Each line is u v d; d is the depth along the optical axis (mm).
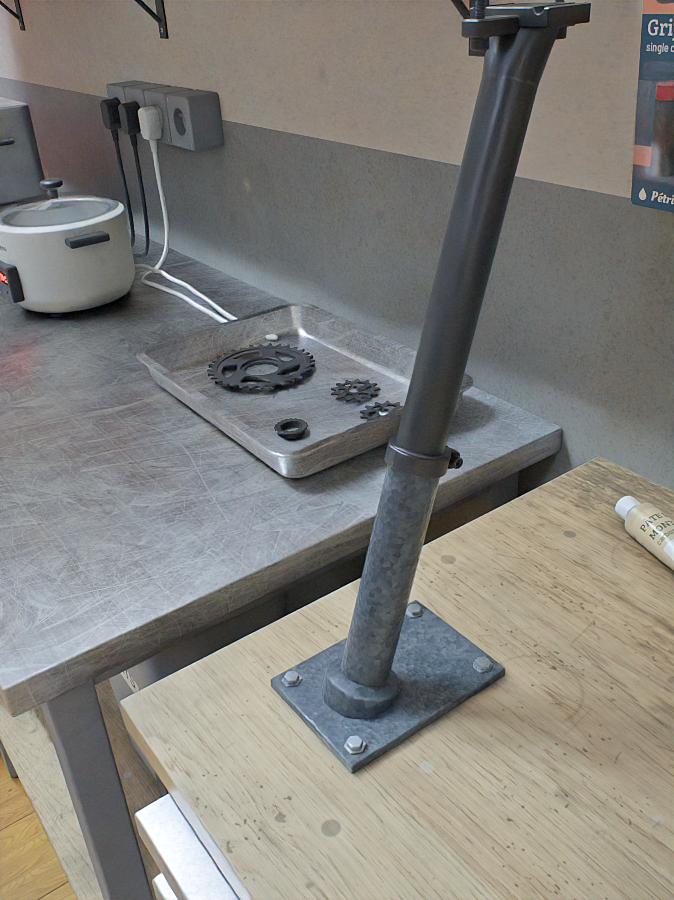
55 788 1362
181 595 697
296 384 1027
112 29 1478
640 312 776
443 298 498
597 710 583
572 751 554
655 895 467
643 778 533
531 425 913
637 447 832
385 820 518
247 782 548
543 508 797
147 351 1057
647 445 821
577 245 809
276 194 1220
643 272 759
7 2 1863
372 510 789
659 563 716
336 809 526
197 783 549
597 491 817
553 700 593
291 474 836
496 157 469
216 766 560
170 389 1018
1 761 1693
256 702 607
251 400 996
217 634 1132
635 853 489
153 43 1372
